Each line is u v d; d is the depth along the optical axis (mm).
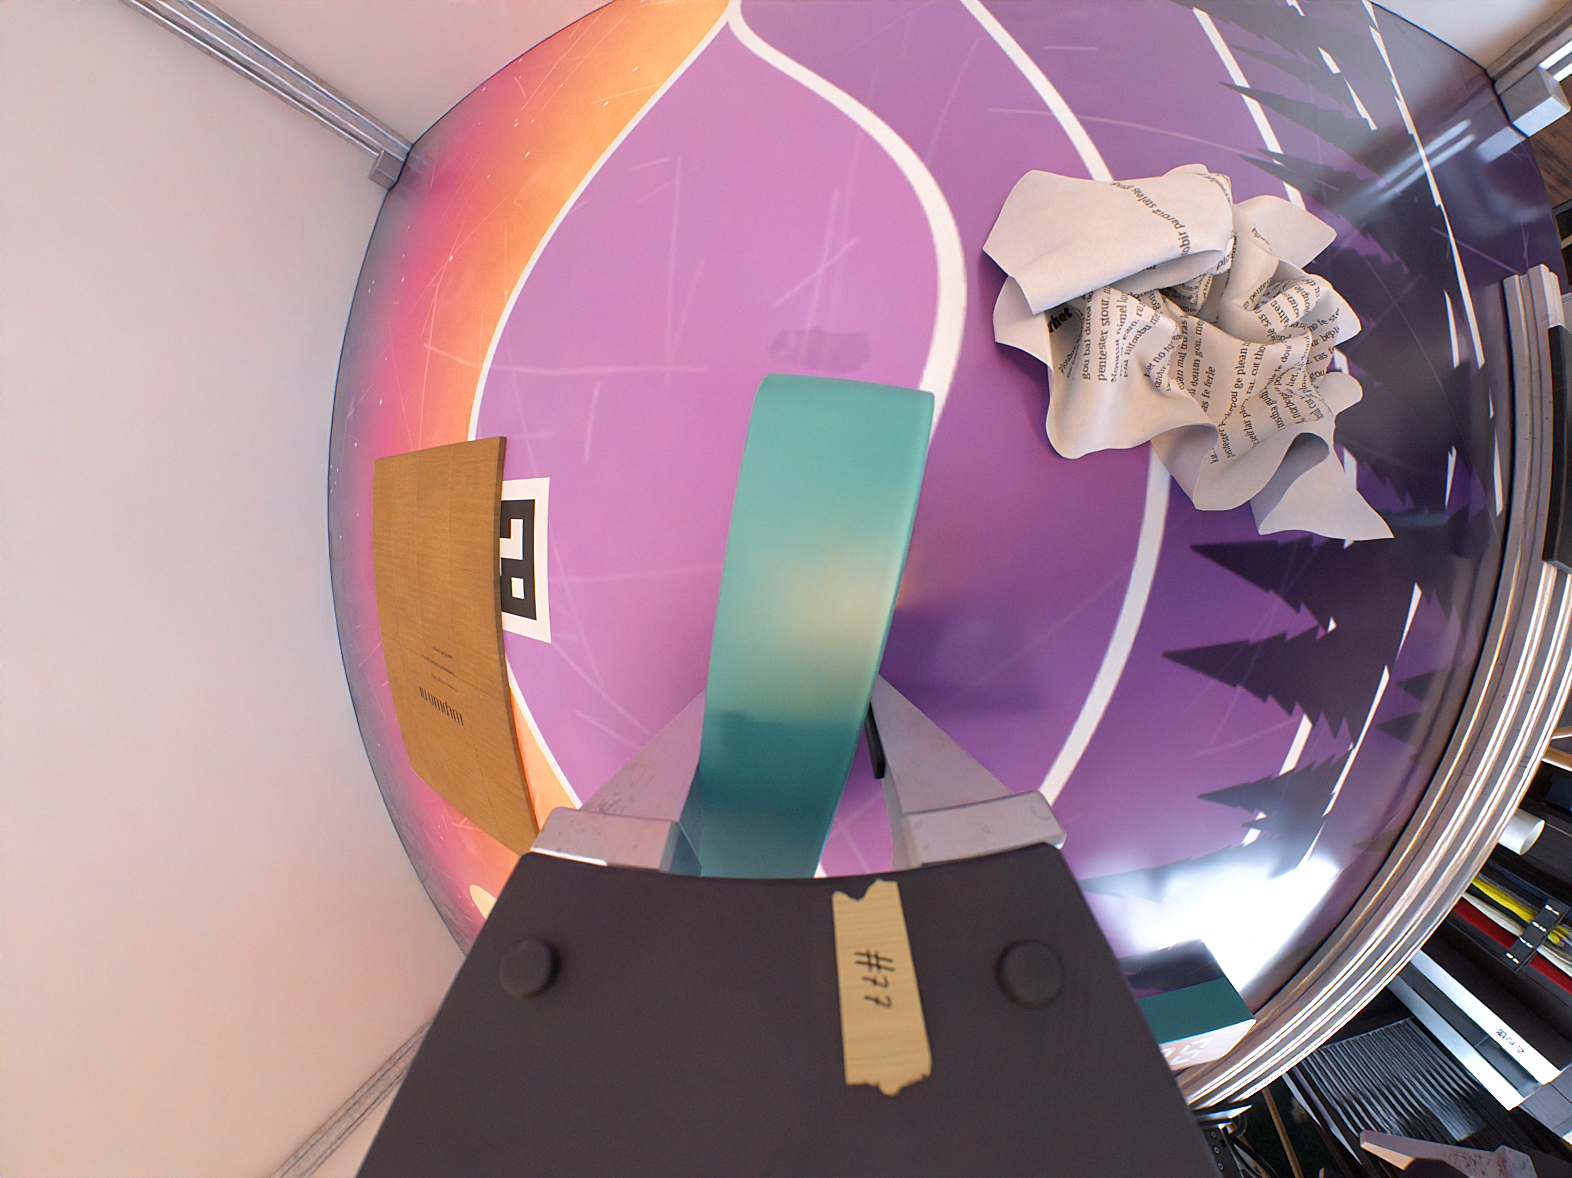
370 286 188
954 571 113
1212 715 94
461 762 196
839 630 60
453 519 162
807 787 65
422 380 168
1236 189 59
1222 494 73
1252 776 90
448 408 161
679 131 109
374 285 185
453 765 201
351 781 262
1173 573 95
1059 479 101
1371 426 59
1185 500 90
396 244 173
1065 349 93
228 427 128
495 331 146
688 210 115
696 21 93
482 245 144
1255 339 56
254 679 170
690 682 140
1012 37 66
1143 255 51
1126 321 63
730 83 99
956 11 67
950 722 119
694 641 137
